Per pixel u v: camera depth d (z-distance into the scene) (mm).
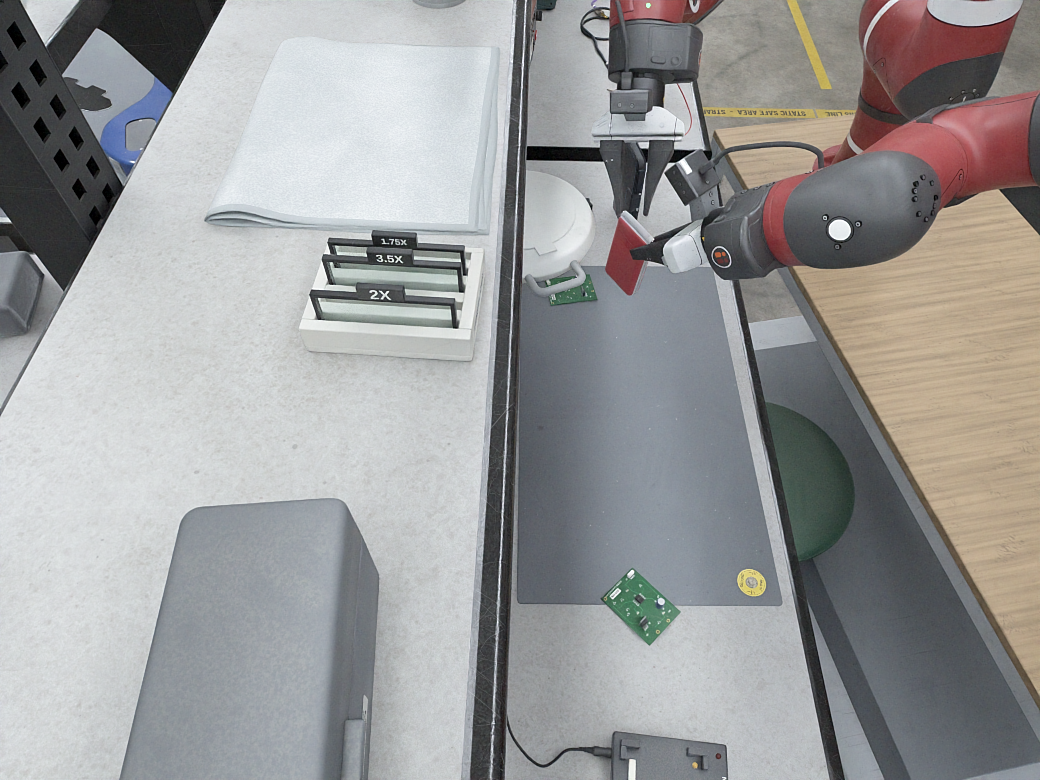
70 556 391
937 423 1038
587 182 1367
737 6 3343
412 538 399
